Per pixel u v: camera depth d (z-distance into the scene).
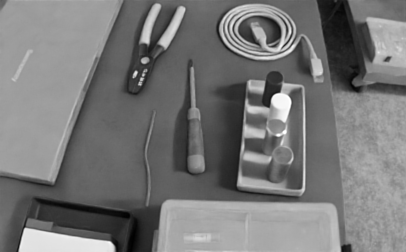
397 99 1.374
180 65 0.510
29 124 0.443
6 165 0.412
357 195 1.170
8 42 0.528
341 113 1.346
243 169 0.420
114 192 0.414
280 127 0.389
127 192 0.413
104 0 0.565
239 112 0.465
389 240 1.077
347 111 1.350
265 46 0.505
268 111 0.461
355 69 1.354
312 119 0.456
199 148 0.421
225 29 0.536
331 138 0.440
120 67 0.513
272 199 0.402
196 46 0.529
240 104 0.472
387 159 1.235
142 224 0.393
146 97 0.483
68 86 0.472
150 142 0.447
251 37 0.535
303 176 0.398
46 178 0.402
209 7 0.574
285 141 0.437
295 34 0.531
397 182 1.185
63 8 0.561
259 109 0.463
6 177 0.427
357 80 1.338
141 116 0.468
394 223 1.107
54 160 0.414
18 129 0.439
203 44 0.530
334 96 1.389
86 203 0.407
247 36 0.536
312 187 0.407
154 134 0.453
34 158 0.416
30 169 0.409
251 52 0.512
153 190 0.414
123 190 0.415
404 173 1.201
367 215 1.130
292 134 0.442
